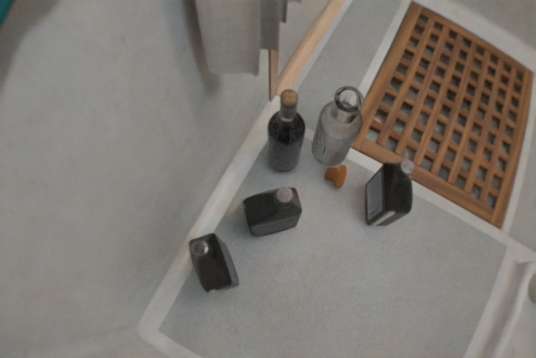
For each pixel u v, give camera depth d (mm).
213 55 441
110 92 337
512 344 700
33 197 291
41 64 232
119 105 363
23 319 335
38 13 202
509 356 691
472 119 964
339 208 886
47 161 291
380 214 750
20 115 235
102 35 282
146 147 466
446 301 820
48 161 293
